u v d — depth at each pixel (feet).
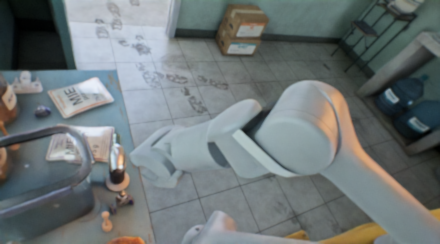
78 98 2.332
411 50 7.274
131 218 1.929
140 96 5.662
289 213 5.093
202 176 4.955
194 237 1.900
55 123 2.191
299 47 9.753
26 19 5.542
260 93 7.177
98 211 1.883
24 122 2.107
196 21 7.289
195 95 6.262
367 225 3.989
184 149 1.007
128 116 5.232
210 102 6.287
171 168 1.121
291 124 0.604
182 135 1.052
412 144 7.552
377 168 0.687
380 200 0.672
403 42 8.879
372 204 0.684
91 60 5.828
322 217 5.298
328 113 0.631
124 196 1.734
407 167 7.343
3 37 4.506
